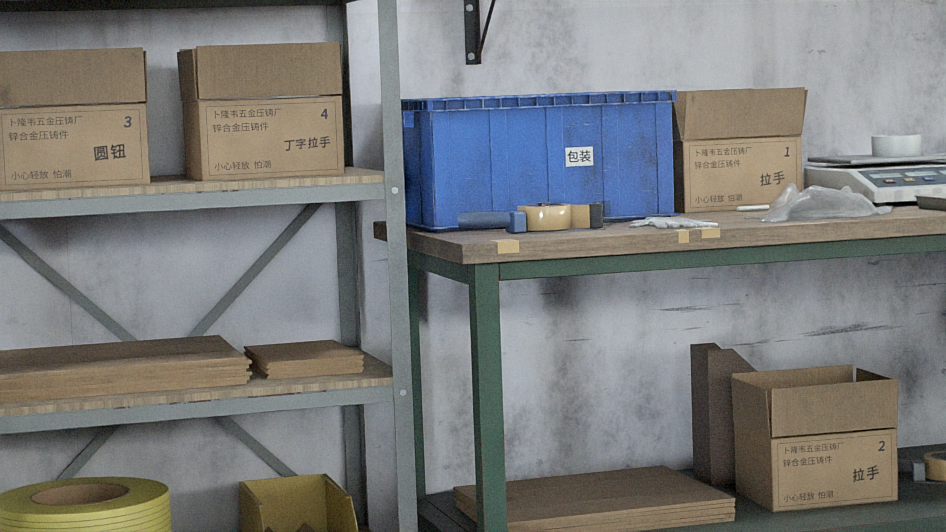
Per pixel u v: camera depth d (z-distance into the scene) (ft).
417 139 13.148
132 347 13.281
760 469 13.597
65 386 12.273
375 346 14.336
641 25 14.728
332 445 14.306
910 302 15.620
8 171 12.180
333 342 13.660
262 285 14.045
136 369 12.401
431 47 14.258
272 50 12.569
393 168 12.527
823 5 15.159
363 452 14.251
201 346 13.202
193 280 13.893
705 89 14.929
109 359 12.712
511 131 12.950
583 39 14.601
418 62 14.239
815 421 13.419
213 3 13.701
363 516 14.374
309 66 12.659
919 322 15.660
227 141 12.550
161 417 12.237
